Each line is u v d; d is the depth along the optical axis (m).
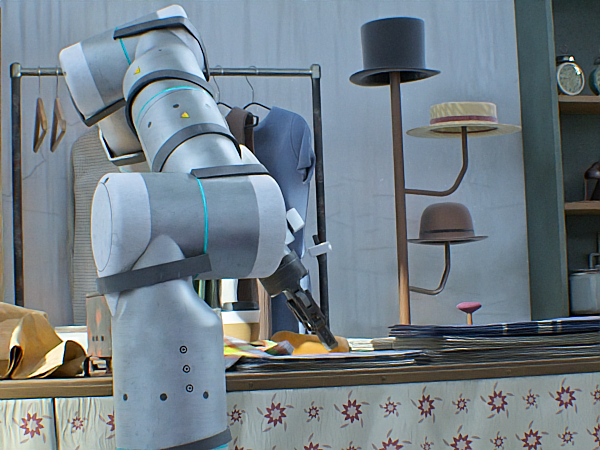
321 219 3.994
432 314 4.315
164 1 4.186
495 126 3.921
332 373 1.949
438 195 4.005
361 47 4.330
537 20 4.277
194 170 1.547
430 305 4.316
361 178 4.294
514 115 4.440
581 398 2.030
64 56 1.837
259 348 2.212
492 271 4.377
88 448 1.845
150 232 1.488
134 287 1.488
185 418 1.481
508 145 4.426
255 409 1.909
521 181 4.427
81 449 1.845
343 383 1.943
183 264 1.499
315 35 4.296
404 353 2.018
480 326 2.048
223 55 4.218
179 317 1.488
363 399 1.953
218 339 1.522
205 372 1.499
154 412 1.478
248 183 1.553
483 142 4.405
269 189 1.555
